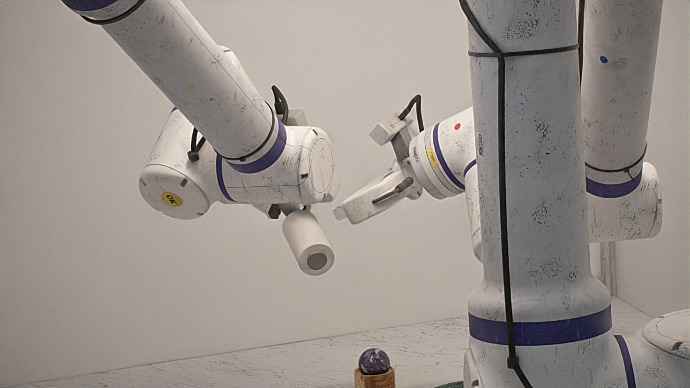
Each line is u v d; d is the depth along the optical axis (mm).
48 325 2814
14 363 2811
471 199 2230
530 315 1815
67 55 2737
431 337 2906
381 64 2881
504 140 1787
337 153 2891
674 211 2783
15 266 2780
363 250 2937
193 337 2885
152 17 1885
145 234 2829
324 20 2840
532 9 1784
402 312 2979
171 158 2232
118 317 2844
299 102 2856
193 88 1996
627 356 1860
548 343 1817
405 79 2898
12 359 2809
